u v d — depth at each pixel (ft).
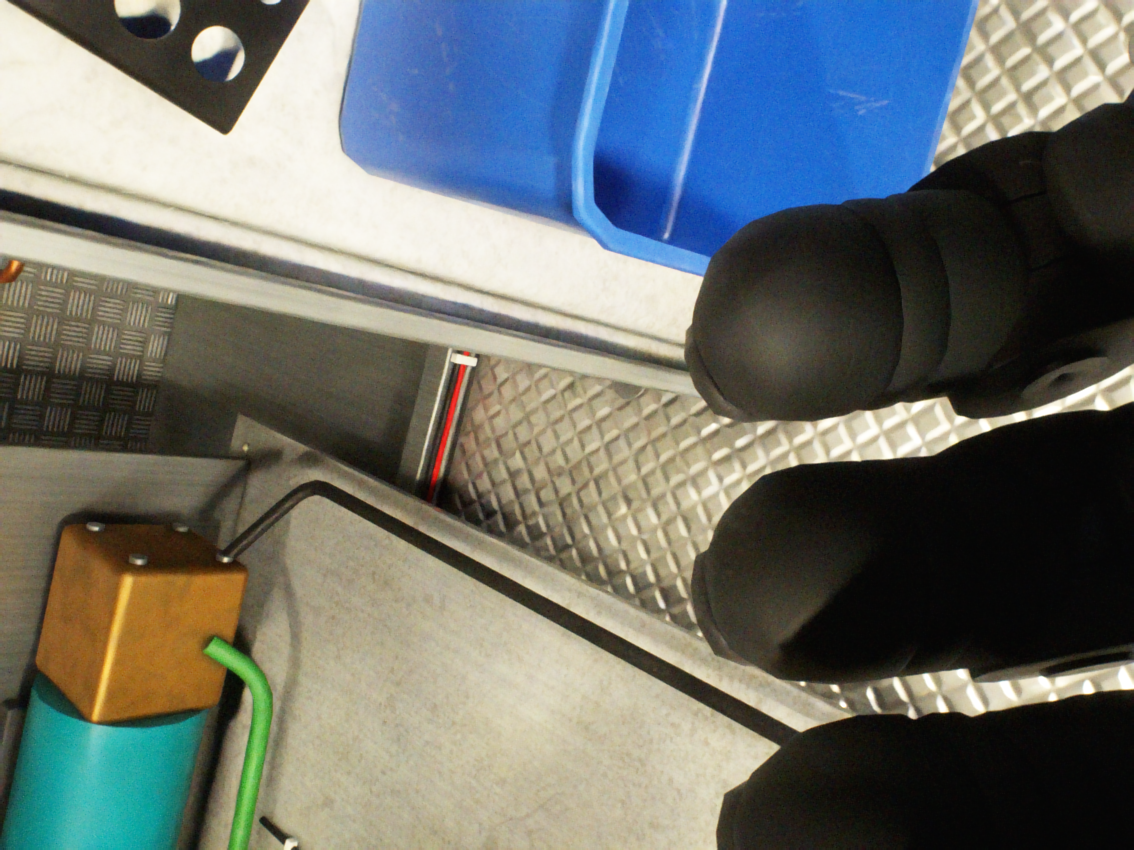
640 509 2.598
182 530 3.027
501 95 1.141
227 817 3.291
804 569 0.182
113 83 1.141
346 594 2.984
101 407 4.066
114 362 4.052
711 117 1.917
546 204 1.140
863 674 0.190
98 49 1.037
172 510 3.173
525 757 2.500
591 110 1.030
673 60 1.849
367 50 1.315
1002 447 0.205
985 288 0.196
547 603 2.287
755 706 2.109
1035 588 0.190
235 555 2.881
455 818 2.638
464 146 1.187
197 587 2.767
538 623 2.503
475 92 1.171
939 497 0.191
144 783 2.789
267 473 3.281
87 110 1.128
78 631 2.727
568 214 1.133
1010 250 0.198
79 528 2.824
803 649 0.185
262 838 3.163
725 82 1.899
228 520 3.340
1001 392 0.217
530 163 1.117
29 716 2.791
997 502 0.193
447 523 2.732
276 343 3.703
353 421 3.388
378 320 1.398
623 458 2.644
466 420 3.037
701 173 1.930
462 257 1.611
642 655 2.107
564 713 2.431
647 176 1.890
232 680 3.327
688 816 2.194
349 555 2.987
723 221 1.899
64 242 1.057
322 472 3.097
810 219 0.197
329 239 1.428
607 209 1.832
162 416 4.186
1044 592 0.190
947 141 2.153
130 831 2.800
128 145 1.173
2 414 3.788
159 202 1.258
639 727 2.291
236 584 2.861
